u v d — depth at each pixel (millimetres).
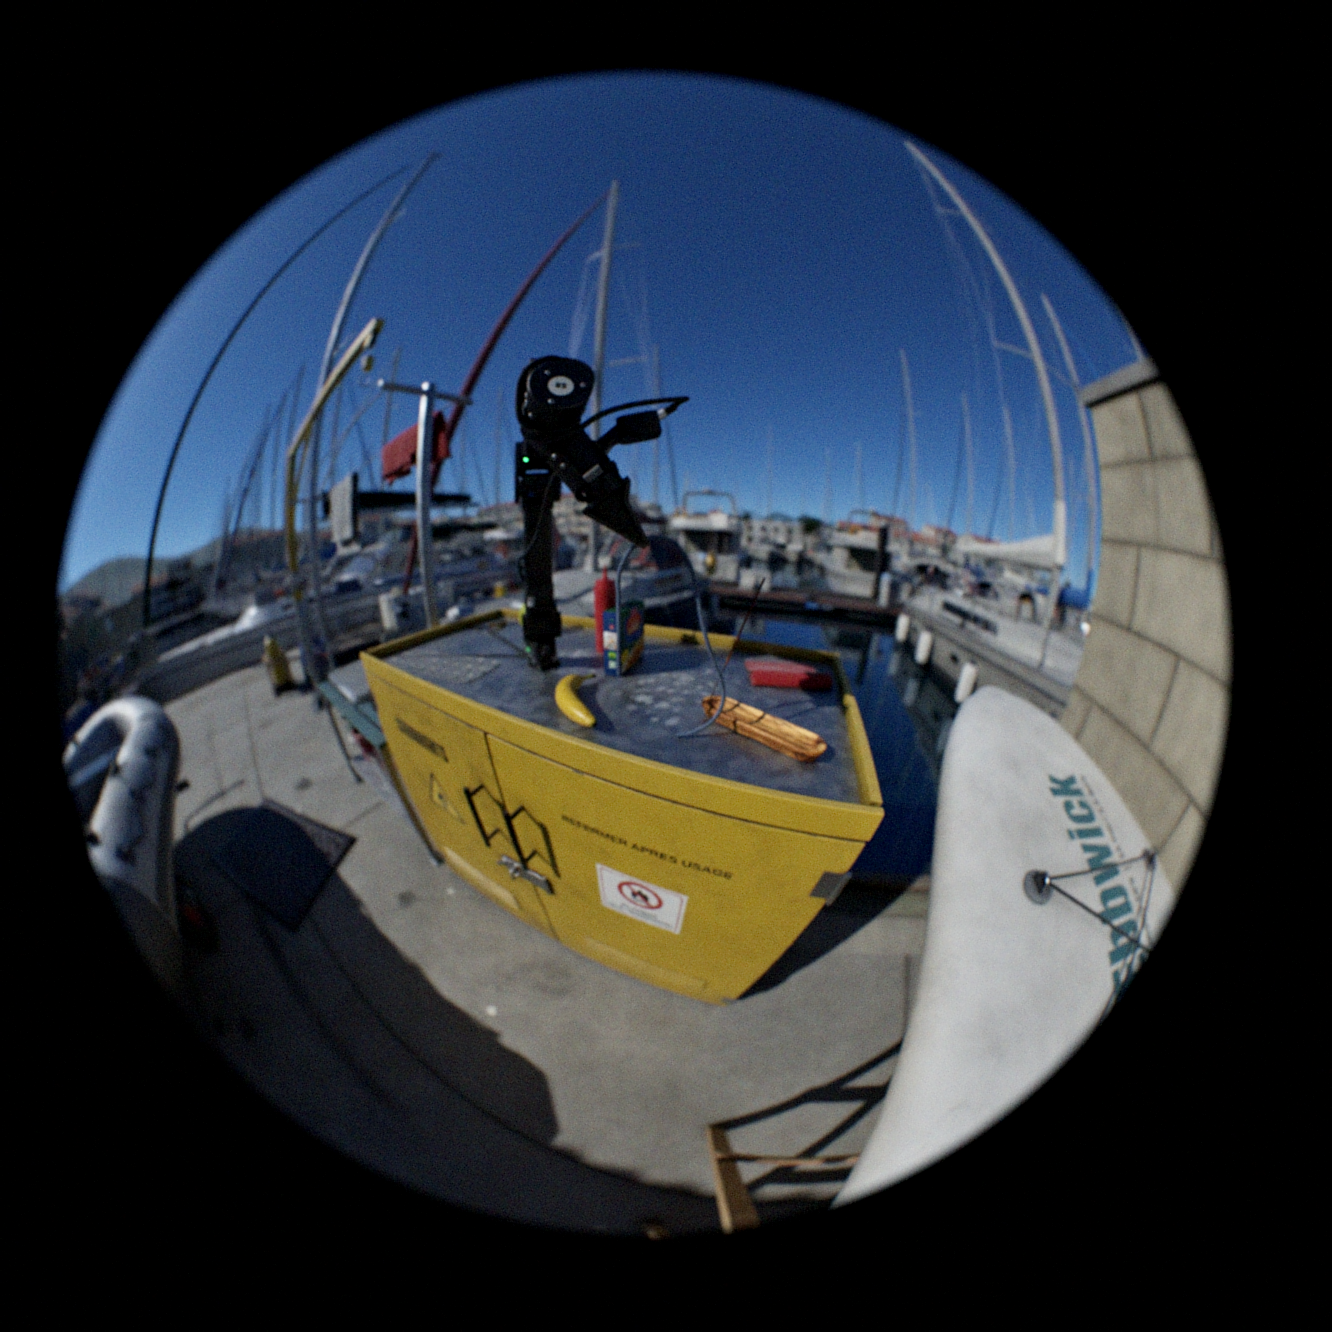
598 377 4446
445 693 510
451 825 744
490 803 569
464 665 697
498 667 696
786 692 597
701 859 380
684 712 532
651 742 453
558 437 286
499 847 638
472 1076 294
